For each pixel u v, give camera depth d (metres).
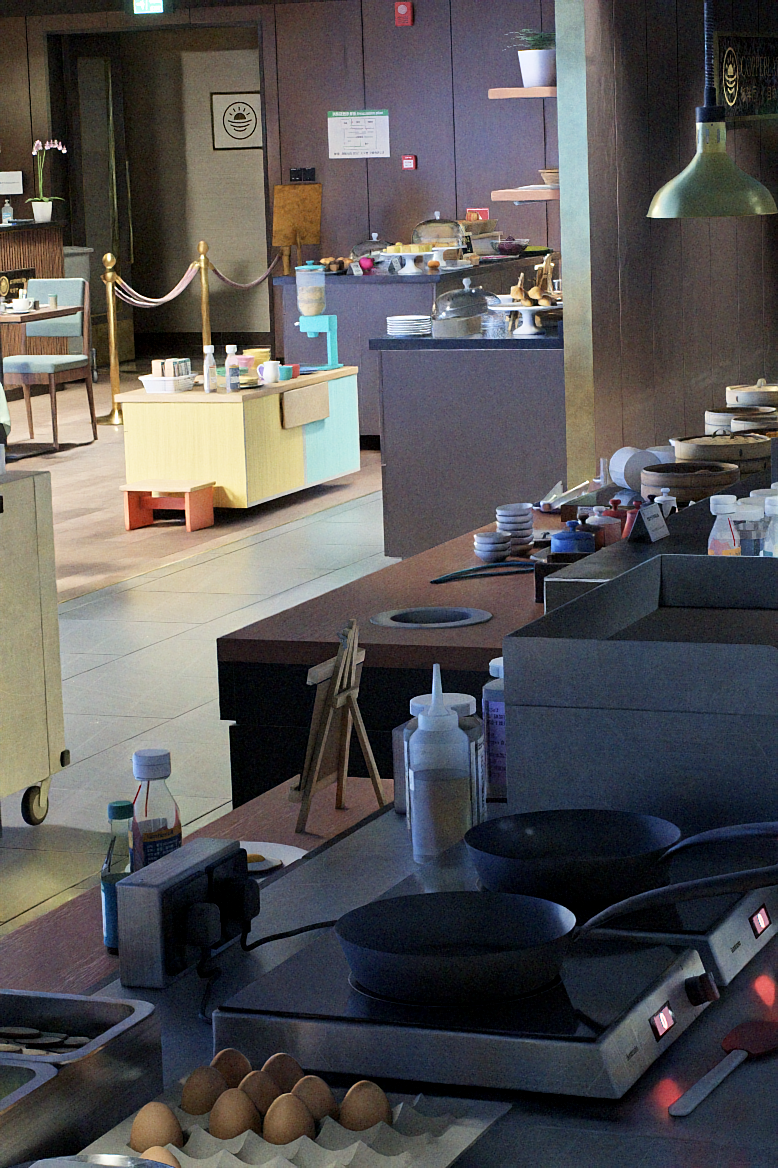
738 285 12.495
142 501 12.847
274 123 19.728
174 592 11.107
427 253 15.053
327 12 19.471
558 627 3.455
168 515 13.217
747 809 3.215
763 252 12.858
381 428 11.029
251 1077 2.496
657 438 11.465
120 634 10.259
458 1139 2.424
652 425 11.399
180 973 2.983
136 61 22.426
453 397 10.905
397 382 10.976
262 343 22.417
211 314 22.531
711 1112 2.543
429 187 19.407
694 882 2.705
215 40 22.167
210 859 3.043
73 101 20.501
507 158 19.184
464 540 6.238
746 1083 2.614
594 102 10.642
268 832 3.790
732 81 12.249
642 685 3.236
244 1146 2.421
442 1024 2.606
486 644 5.041
